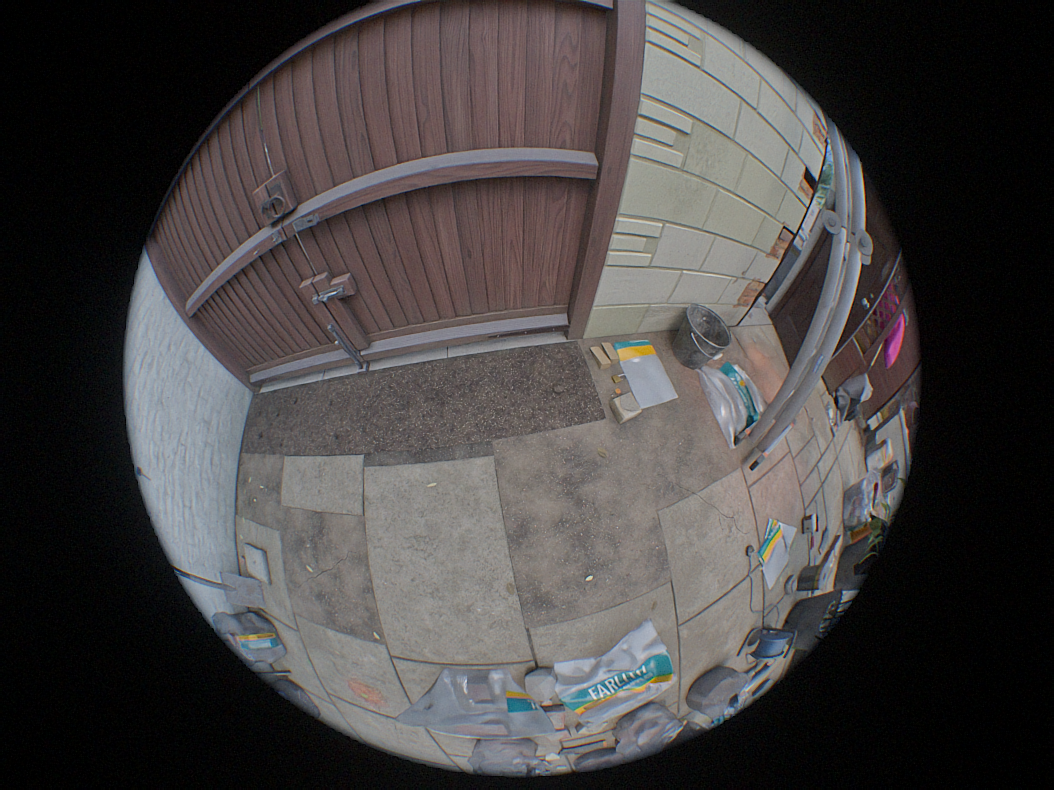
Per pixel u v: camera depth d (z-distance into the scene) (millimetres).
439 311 1023
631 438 977
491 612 601
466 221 706
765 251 798
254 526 578
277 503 701
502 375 1136
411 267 805
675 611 543
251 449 817
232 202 241
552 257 889
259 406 976
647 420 1023
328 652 310
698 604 532
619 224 719
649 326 1264
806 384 539
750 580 520
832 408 985
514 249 835
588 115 427
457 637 526
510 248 830
